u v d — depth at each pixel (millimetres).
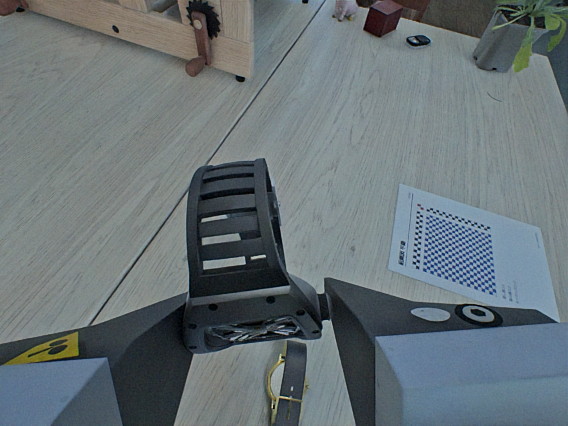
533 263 370
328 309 88
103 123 432
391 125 498
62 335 62
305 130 469
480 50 641
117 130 427
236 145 434
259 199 70
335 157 441
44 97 451
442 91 574
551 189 449
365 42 655
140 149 411
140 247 329
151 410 62
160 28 492
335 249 353
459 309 59
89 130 421
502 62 622
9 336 268
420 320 57
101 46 543
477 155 477
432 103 547
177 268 320
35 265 306
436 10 2616
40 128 414
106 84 483
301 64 577
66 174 375
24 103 439
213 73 530
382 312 63
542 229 403
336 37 655
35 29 552
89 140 411
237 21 435
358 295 80
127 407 53
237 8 420
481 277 351
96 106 451
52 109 438
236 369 272
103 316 286
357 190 409
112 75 498
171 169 396
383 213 391
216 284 70
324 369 279
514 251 377
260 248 69
